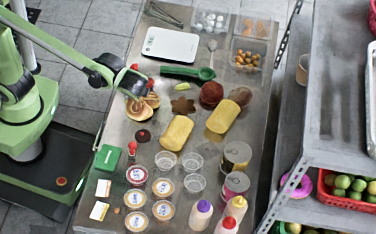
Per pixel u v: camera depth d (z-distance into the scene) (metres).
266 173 2.523
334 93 1.751
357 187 1.963
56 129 3.022
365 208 1.950
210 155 2.275
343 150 1.638
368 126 1.651
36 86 2.554
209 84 2.397
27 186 2.778
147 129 2.318
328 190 2.028
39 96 2.524
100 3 3.759
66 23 3.637
